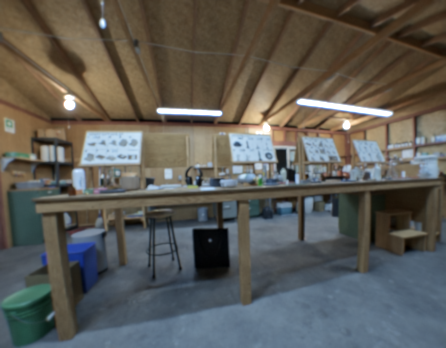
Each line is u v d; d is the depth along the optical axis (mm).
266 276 1621
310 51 2606
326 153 1874
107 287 1471
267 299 1298
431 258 1720
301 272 1655
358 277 1500
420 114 3513
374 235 2304
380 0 1863
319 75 3180
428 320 986
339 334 952
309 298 1280
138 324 1074
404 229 2084
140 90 3077
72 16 1853
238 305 1246
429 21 2046
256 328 1034
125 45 2268
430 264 1608
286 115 4395
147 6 1878
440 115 3257
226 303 1272
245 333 1001
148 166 1650
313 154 1821
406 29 2292
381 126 4409
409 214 2023
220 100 3607
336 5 2012
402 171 2218
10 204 2409
